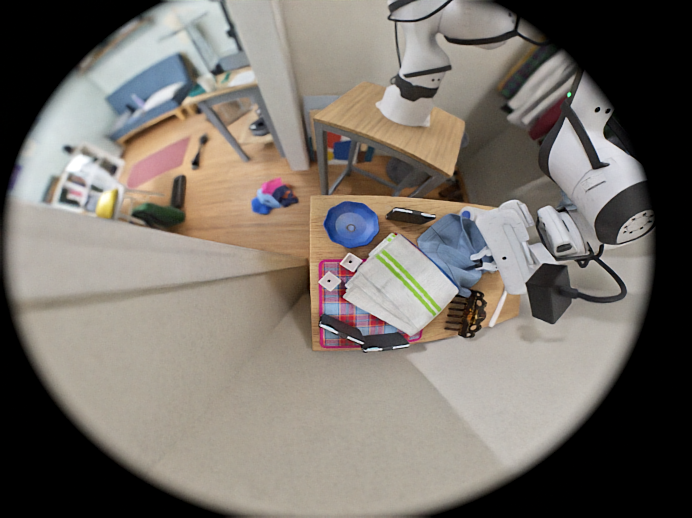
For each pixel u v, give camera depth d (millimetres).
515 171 655
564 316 188
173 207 1053
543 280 87
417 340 284
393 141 350
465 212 294
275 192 1091
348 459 63
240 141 1008
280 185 1128
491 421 63
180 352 114
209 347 162
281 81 414
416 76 201
